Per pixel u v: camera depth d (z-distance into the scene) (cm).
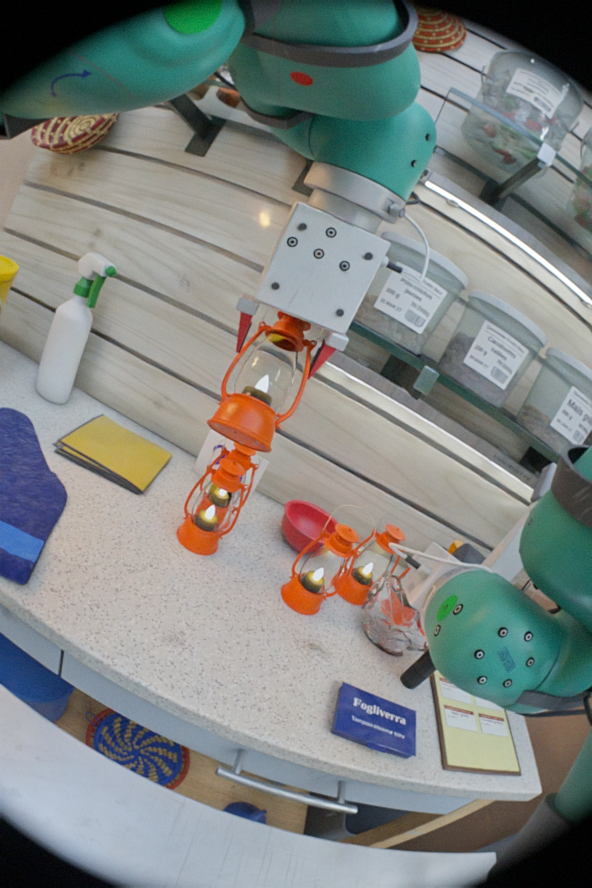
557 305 54.0
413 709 42.6
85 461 52.6
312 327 61.3
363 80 14.3
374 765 33.1
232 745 36.8
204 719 31.6
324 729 35.5
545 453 42.6
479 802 38.4
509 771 36.1
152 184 56.0
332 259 28.4
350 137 22.8
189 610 41.9
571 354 56.2
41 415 56.8
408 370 50.9
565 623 22.9
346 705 38.0
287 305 30.3
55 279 63.3
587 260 50.3
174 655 35.8
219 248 59.9
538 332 42.0
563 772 49.1
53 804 16.1
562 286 52.8
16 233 61.8
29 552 34.5
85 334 58.4
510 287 54.6
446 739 38.9
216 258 59.5
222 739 36.5
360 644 49.8
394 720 38.4
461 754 37.2
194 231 58.3
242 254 58.8
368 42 11.6
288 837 21.8
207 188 55.6
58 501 43.8
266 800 78.0
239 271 59.8
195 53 7.3
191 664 35.8
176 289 61.8
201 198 56.2
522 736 43.5
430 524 69.3
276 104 19.6
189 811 21.0
